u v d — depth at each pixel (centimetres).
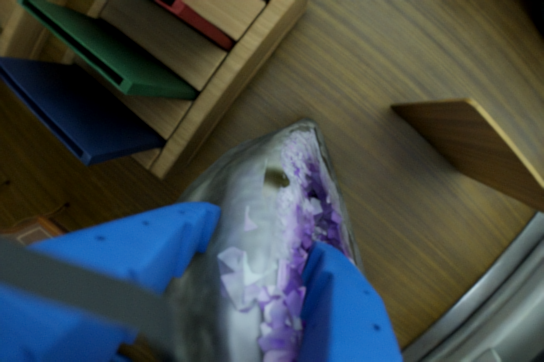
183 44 12.5
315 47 14.8
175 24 12.4
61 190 18.7
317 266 6.9
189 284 7.2
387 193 15.9
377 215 16.2
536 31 12.6
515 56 13.2
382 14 13.9
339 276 5.9
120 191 18.0
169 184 17.4
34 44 15.8
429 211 15.7
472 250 15.8
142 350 20.7
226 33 12.2
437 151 15.0
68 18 9.2
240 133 16.3
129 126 12.3
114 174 17.8
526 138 14.0
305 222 8.5
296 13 13.2
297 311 6.3
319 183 12.2
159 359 7.0
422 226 16.0
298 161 9.8
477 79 13.9
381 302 5.5
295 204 8.1
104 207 18.4
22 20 13.6
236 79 13.1
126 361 20.5
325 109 15.4
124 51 10.6
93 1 15.7
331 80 15.1
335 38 14.6
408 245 16.3
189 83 12.9
